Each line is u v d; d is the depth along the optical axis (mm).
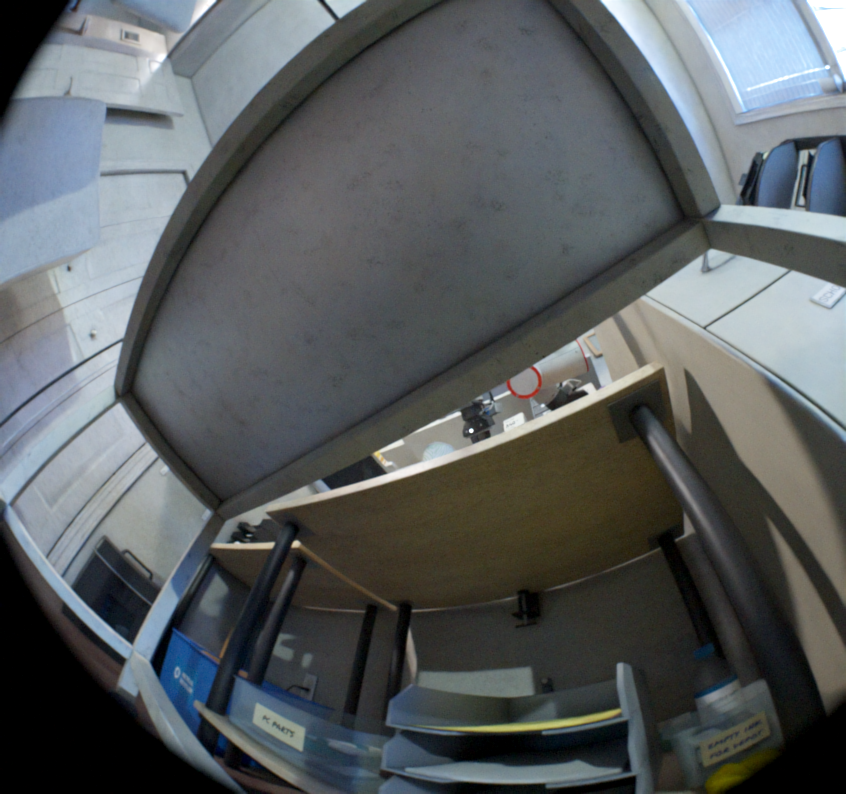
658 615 447
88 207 366
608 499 502
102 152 639
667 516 540
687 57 1385
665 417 431
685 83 1528
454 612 698
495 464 462
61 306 456
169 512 703
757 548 252
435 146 277
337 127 266
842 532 91
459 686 454
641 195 290
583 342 1792
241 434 416
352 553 588
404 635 593
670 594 479
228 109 1567
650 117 235
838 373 146
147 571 425
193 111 1450
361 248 313
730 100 1295
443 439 1322
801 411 157
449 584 632
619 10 1344
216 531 440
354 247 313
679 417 489
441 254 316
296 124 261
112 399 344
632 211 297
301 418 396
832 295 203
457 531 532
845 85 397
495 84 253
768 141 1197
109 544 297
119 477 544
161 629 157
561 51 236
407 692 184
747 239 206
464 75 250
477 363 324
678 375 430
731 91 1216
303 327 346
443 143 276
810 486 146
